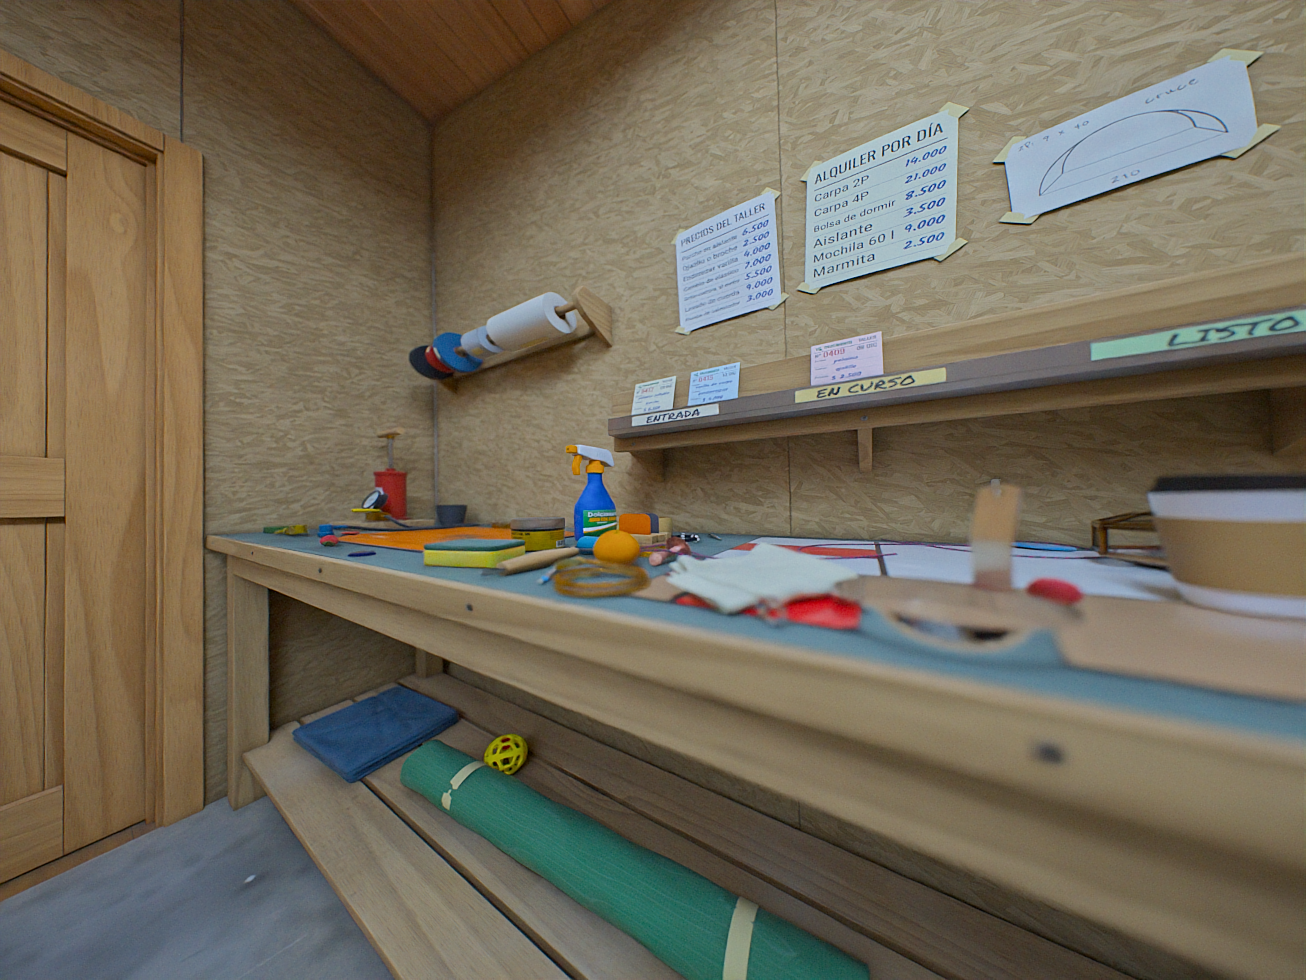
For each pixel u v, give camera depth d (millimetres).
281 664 968
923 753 139
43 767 727
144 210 835
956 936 479
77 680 749
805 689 161
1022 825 146
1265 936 116
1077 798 118
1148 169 450
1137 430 458
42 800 714
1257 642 167
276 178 986
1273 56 407
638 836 627
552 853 539
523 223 1079
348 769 750
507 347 945
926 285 571
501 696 1128
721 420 555
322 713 1008
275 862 715
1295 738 104
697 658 189
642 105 855
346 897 536
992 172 531
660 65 830
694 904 459
